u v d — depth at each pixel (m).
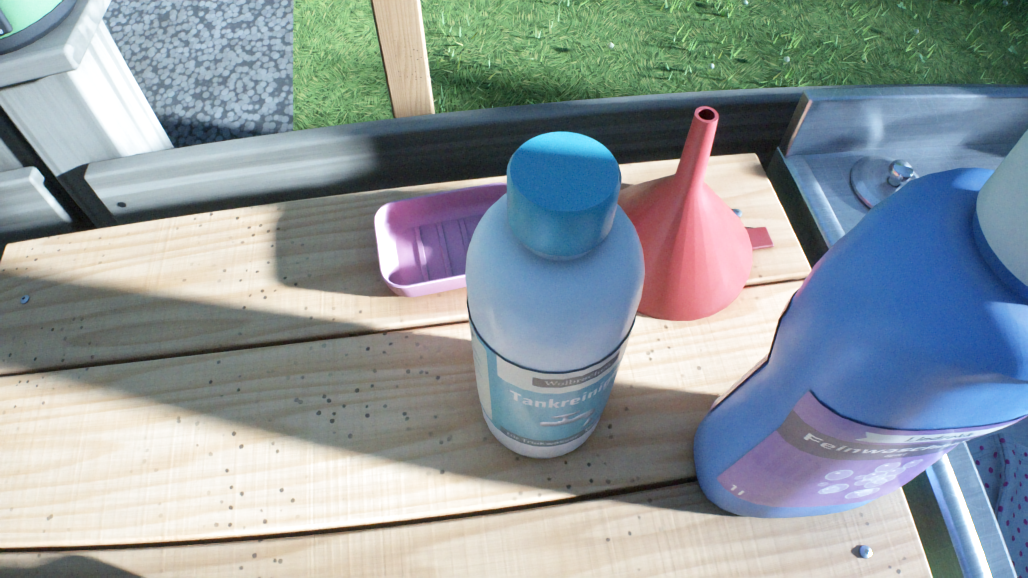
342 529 0.337
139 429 0.357
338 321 0.398
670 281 0.383
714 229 0.375
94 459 0.345
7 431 0.353
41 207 0.563
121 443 0.351
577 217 0.188
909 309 0.166
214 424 0.359
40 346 0.387
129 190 0.551
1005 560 0.304
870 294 0.176
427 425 0.360
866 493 0.282
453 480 0.342
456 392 0.371
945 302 0.160
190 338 0.391
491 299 0.223
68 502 0.330
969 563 0.303
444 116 0.557
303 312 0.401
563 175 0.195
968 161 0.476
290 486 0.340
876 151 0.478
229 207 0.594
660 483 0.346
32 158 0.535
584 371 0.245
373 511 0.333
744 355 0.383
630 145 0.602
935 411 0.184
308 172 0.572
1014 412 0.190
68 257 0.428
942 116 0.450
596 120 0.568
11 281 0.416
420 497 0.337
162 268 0.421
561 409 0.277
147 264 0.423
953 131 0.467
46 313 0.401
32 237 0.596
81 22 0.440
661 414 0.362
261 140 0.545
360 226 0.439
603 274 0.213
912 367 0.169
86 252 0.430
